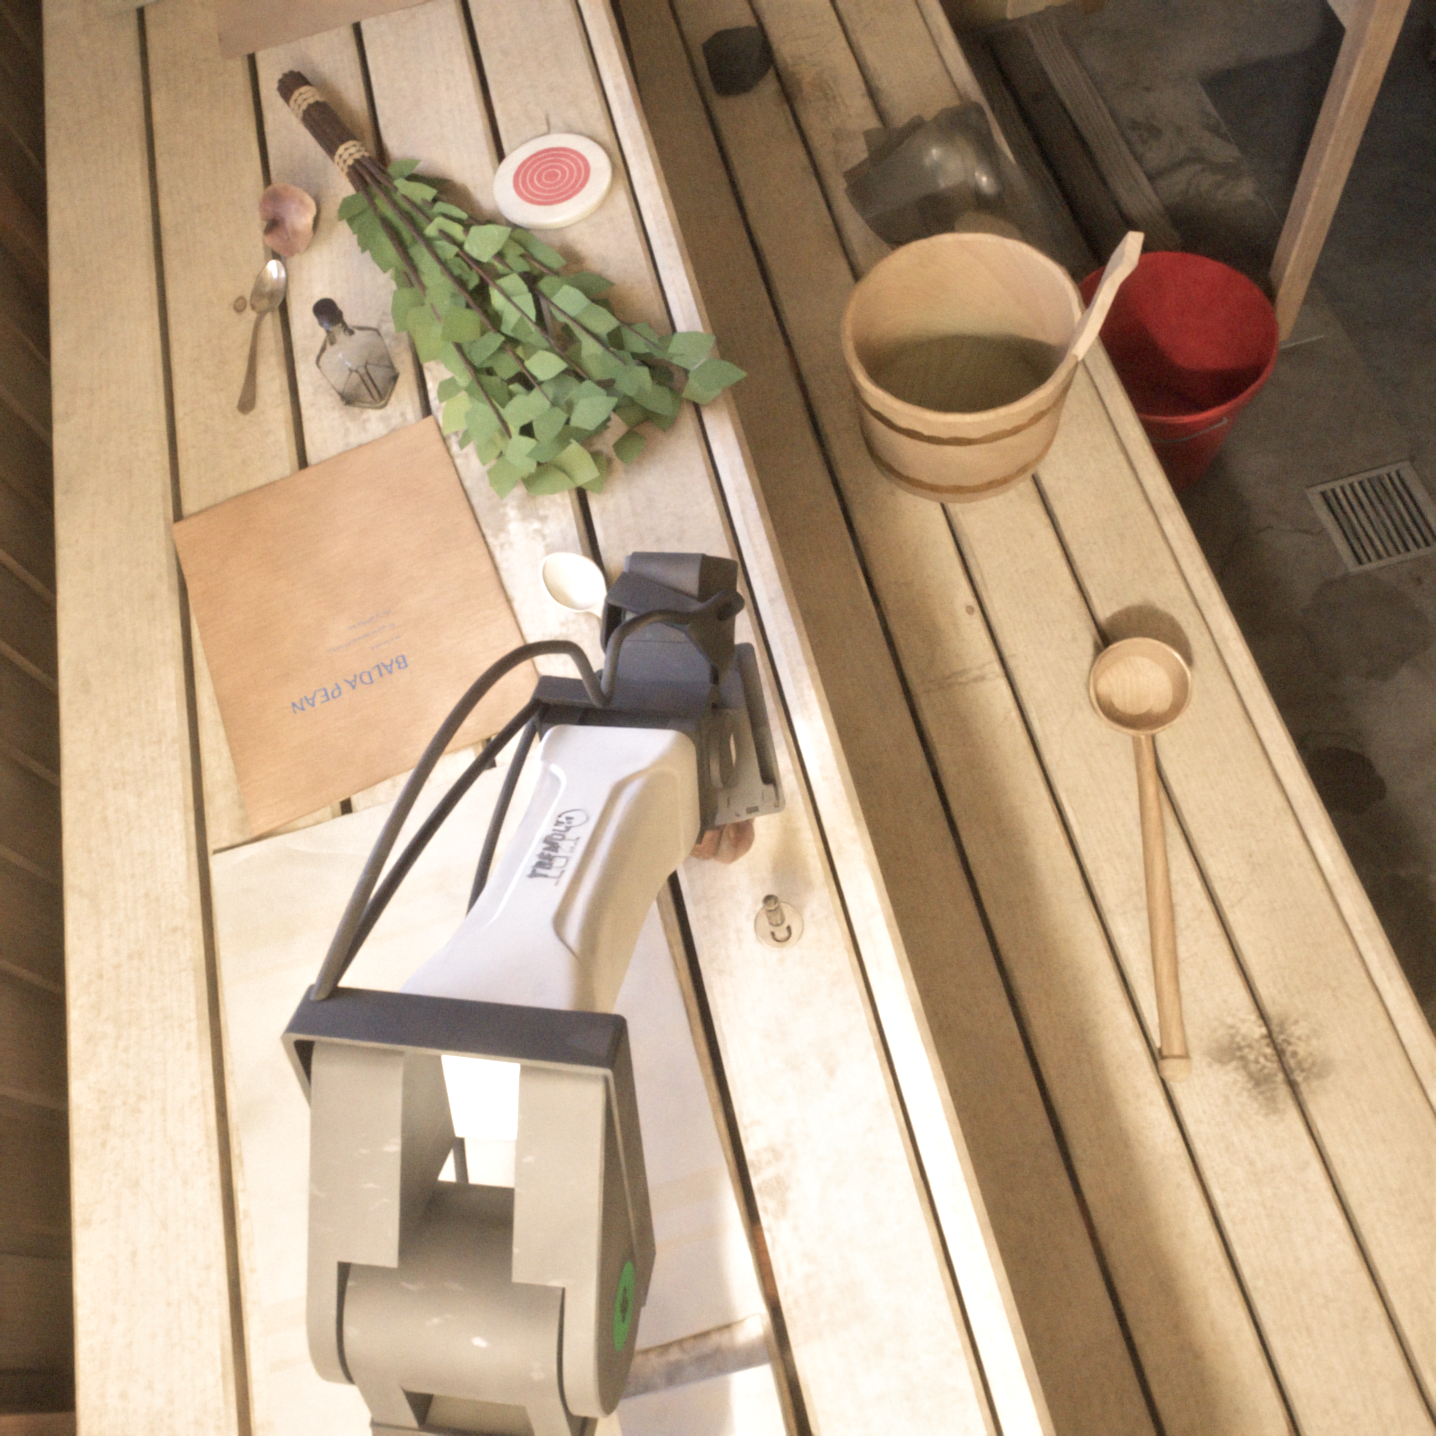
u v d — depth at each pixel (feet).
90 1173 2.762
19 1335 2.719
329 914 2.918
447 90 3.978
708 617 2.090
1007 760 4.443
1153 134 7.638
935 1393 2.394
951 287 4.849
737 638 3.082
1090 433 4.928
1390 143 7.376
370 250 3.606
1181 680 4.341
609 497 3.293
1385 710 6.049
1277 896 4.142
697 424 3.364
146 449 3.553
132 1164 2.759
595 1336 1.290
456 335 3.347
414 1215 1.357
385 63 4.064
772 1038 2.693
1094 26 8.051
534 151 3.775
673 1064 2.680
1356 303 6.969
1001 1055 4.053
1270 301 6.701
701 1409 2.377
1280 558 6.430
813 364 5.226
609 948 1.561
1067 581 4.688
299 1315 2.582
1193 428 5.955
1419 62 7.589
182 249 3.847
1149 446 4.885
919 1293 2.465
